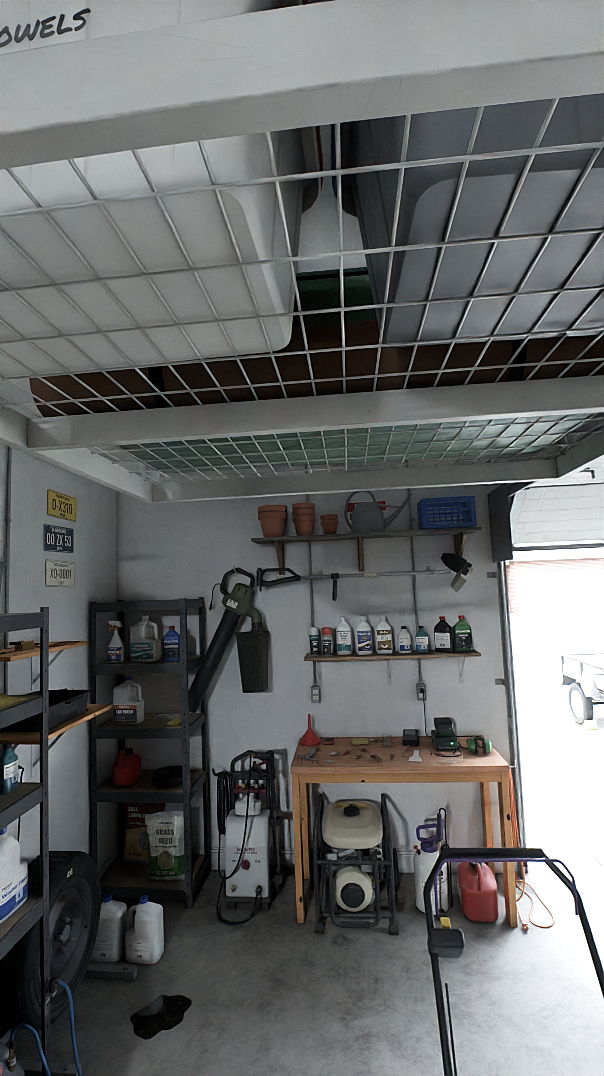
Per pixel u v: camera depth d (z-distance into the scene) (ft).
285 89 0.889
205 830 10.924
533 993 7.166
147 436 2.898
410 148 1.376
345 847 8.765
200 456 4.002
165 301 1.867
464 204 1.437
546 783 14.687
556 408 2.676
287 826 10.826
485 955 7.975
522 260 1.702
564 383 2.684
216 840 10.950
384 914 8.710
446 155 1.320
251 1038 6.635
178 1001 7.297
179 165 1.328
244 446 3.814
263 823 9.677
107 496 11.449
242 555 11.502
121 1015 7.073
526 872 10.233
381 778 9.080
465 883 8.983
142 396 2.911
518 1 0.858
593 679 19.992
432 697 10.778
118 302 1.844
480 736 10.499
